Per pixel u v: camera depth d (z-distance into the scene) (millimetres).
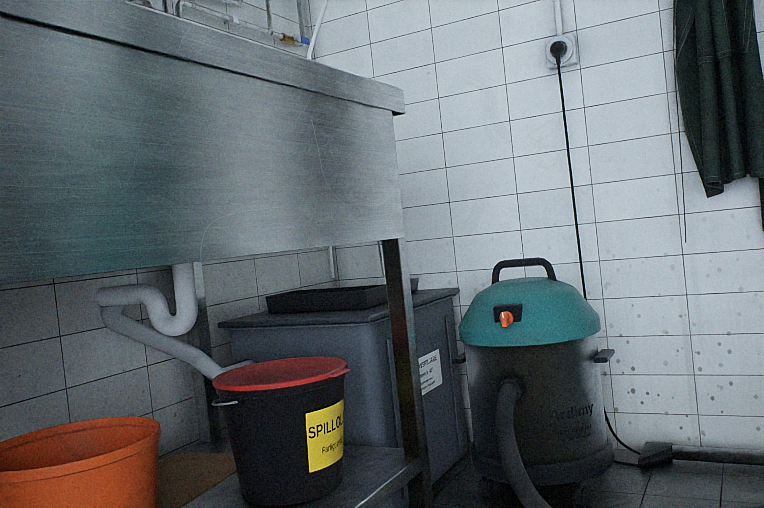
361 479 1201
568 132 1801
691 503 1424
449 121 1954
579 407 1458
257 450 1107
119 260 694
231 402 1094
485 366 1500
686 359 1705
